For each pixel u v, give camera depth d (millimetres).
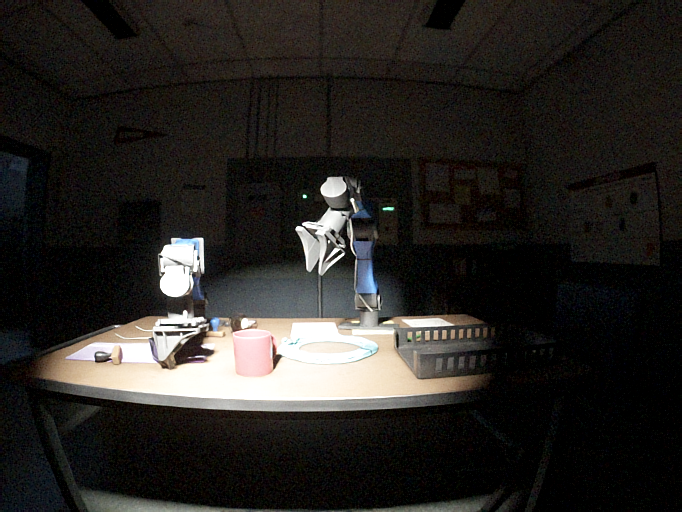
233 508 1010
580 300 1155
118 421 1584
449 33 2225
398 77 3044
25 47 1773
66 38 1834
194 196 3008
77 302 2957
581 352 1104
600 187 2190
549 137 2781
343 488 1174
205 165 3010
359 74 3000
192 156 3000
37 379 564
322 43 2435
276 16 2035
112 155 2946
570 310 1198
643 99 1643
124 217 2860
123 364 724
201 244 970
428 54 2576
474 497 1057
